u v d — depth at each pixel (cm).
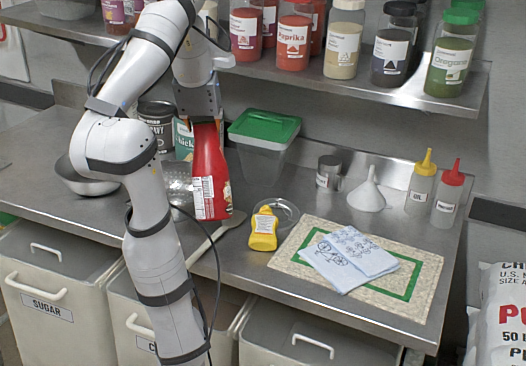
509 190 161.7
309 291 133.5
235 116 187.5
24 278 172.6
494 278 150.8
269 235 144.8
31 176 172.2
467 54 127.5
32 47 209.7
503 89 149.4
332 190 169.6
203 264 140.4
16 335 191.8
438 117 159.6
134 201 80.3
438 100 132.4
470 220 170.5
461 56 127.2
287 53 142.6
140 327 154.1
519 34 142.0
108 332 174.9
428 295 133.6
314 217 158.4
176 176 175.2
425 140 164.4
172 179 165.4
